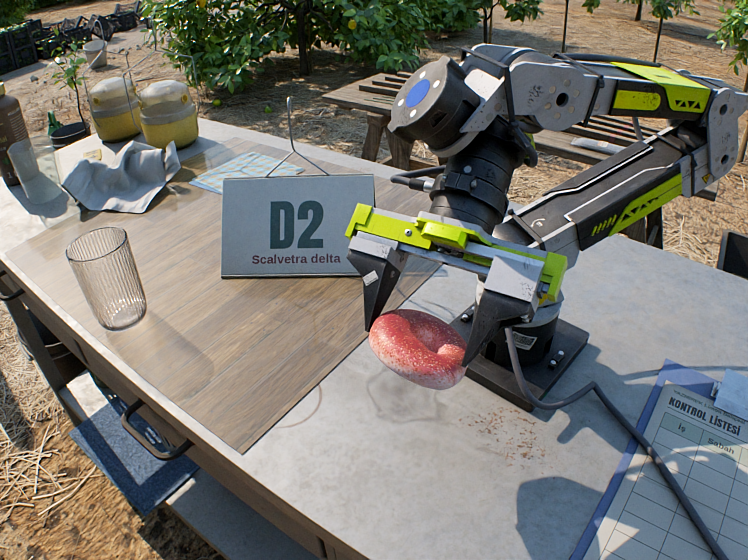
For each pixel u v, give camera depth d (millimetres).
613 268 733
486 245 408
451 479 470
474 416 530
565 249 501
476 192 402
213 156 1091
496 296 386
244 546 1012
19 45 6330
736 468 445
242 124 3592
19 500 1260
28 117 3979
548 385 539
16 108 976
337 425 525
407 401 549
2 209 950
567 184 525
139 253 791
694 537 394
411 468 482
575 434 504
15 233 865
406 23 3854
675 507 421
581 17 7565
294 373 583
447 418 529
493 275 389
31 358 1427
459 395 553
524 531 423
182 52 3711
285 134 3386
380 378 576
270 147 1117
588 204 493
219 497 1107
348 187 734
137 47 6503
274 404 547
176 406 545
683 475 447
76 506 1264
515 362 507
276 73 4731
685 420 500
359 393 559
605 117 1785
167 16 3634
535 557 403
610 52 5536
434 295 693
